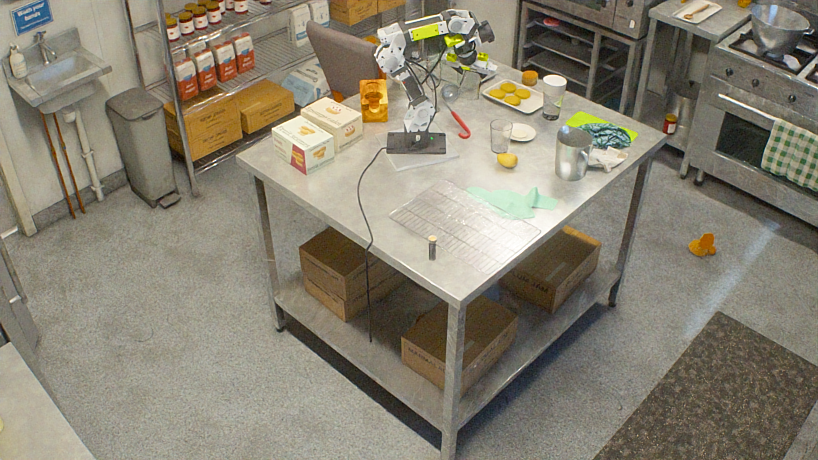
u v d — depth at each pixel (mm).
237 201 3910
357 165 2573
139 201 3914
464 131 2743
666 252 3603
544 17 4392
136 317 3253
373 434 2798
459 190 2430
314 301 3032
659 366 3046
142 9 3620
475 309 2790
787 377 2970
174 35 3437
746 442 2727
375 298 3012
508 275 3033
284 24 4386
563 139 2518
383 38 2325
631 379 2996
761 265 3527
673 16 3631
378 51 2392
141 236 3688
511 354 2817
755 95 3435
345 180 2505
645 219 3802
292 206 3876
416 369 2736
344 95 3852
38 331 3143
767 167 3496
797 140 3319
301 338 3172
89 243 3645
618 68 4476
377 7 4492
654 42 3807
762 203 3918
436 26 2330
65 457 1649
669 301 3341
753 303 3325
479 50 4740
